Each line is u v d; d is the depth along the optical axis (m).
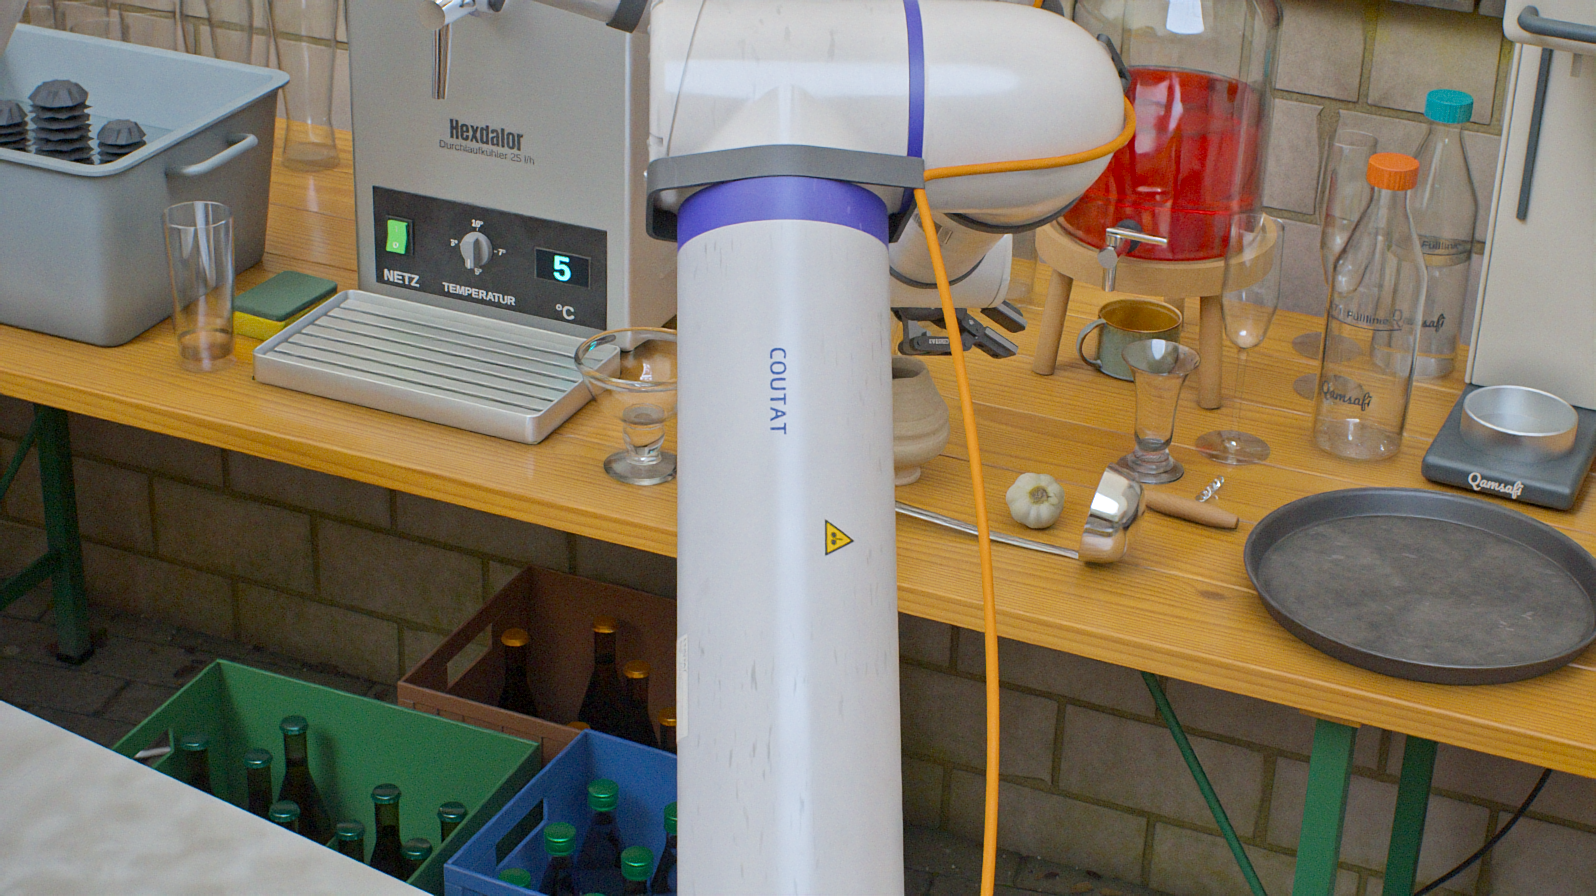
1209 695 3.004
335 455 2.364
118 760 2.067
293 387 2.457
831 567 1.386
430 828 2.938
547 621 3.198
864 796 1.363
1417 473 2.395
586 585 3.154
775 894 1.335
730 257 1.436
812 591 1.379
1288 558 2.235
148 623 3.591
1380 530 2.286
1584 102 2.347
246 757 2.834
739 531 1.392
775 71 1.457
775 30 1.466
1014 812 3.173
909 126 1.464
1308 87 2.678
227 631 3.558
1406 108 2.647
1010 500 2.267
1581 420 2.437
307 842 1.980
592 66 2.413
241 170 2.638
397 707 2.886
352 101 2.532
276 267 2.717
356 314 2.563
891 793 1.382
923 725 3.174
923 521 2.280
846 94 1.459
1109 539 2.173
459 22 2.450
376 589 3.426
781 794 1.349
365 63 2.508
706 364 1.429
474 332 2.536
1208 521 2.282
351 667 3.497
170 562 3.553
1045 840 3.171
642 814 2.796
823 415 1.408
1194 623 2.142
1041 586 2.187
